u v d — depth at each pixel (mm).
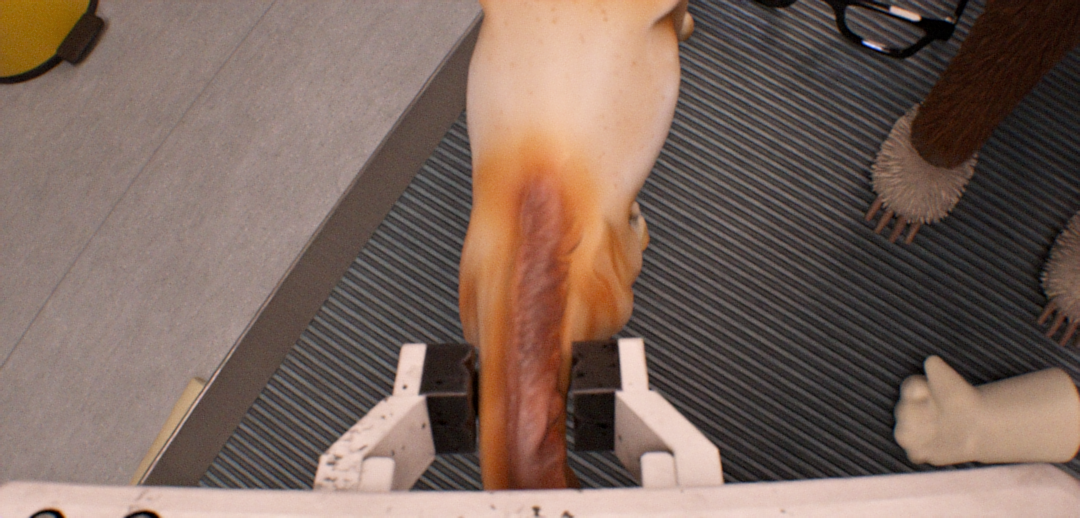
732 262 458
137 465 1309
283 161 1431
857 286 450
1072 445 385
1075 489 137
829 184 466
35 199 1449
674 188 472
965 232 453
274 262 1384
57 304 1392
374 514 145
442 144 488
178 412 1256
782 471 427
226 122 1459
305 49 1487
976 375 432
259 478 444
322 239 482
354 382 455
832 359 441
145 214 1424
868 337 442
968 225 454
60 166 1462
